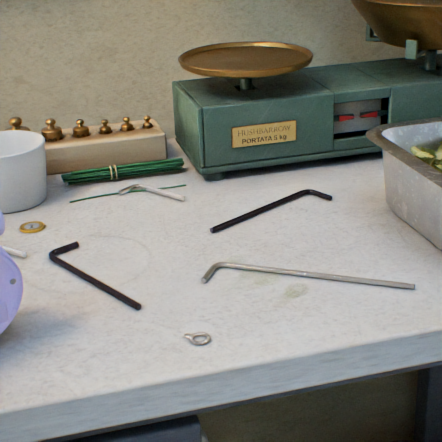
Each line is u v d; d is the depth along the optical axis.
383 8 0.857
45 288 0.660
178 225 0.765
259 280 0.660
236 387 0.557
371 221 0.758
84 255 0.714
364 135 0.894
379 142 0.730
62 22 0.941
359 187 0.836
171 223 0.770
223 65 0.861
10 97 0.957
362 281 0.647
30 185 0.803
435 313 0.604
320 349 0.566
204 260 0.697
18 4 0.920
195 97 0.863
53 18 0.936
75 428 0.534
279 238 0.731
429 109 0.898
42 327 0.605
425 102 0.894
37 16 0.931
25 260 0.709
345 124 0.902
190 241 0.732
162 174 0.891
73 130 0.917
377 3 0.856
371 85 0.883
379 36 0.917
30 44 0.940
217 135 0.842
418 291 0.635
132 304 0.623
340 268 0.675
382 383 1.276
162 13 0.968
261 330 0.591
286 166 0.900
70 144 0.895
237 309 0.619
